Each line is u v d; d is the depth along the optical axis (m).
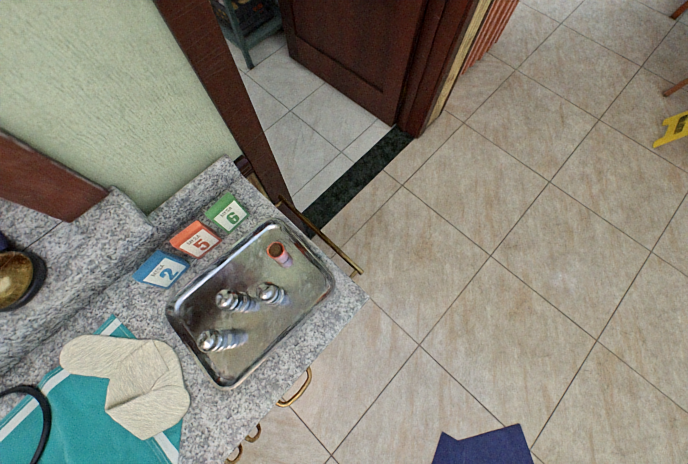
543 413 1.197
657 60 1.843
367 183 1.561
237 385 0.460
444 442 1.159
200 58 0.395
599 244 1.438
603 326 1.309
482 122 1.690
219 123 0.515
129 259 0.520
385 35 1.243
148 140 0.435
